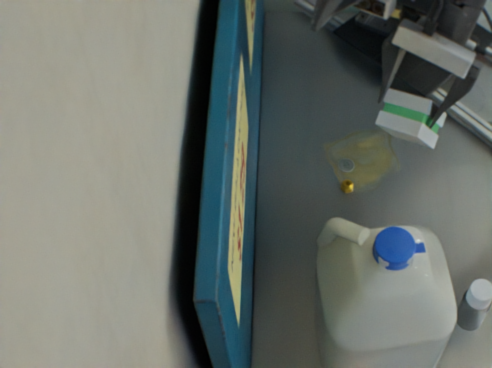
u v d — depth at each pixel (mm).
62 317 347
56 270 337
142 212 531
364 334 840
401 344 852
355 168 1143
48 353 326
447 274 878
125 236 479
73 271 365
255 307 1051
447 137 1170
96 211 406
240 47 795
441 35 844
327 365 944
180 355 710
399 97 929
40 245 314
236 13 747
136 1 477
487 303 971
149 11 522
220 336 680
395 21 1224
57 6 315
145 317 546
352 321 835
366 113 1187
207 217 647
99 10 388
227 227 691
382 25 1220
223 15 745
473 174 1142
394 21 1224
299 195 1124
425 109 912
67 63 339
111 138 434
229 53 723
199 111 818
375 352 860
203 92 846
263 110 1188
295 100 1196
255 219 1109
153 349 576
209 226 643
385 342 848
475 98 1204
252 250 1057
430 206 1118
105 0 398
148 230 554
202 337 873
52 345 332
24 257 294
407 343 853
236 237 783
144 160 532
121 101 454
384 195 1125
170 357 654
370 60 1233
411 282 816
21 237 290
